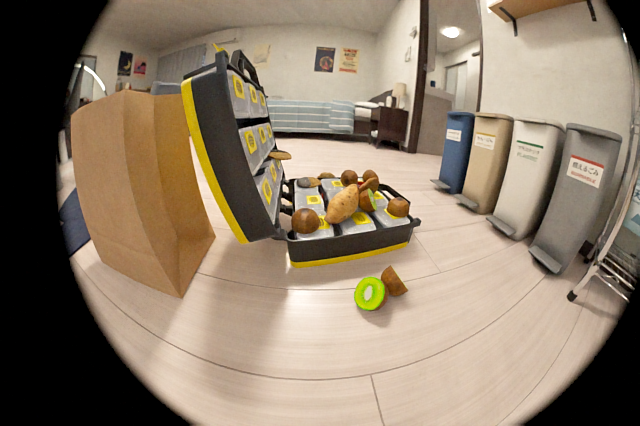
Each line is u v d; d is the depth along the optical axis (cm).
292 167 87.1
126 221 8.2
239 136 17.8
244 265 24.8
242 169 19.2
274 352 12.0
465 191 61.1
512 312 15.7
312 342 14.7
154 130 12.5
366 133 211.5
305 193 44.4
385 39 244.3
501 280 23.7
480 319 16.7
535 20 29.7
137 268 9.2
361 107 210.9
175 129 17.1
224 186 18.8
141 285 9.4
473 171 56.9
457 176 67.8
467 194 59.8
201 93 14.0
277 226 26.9
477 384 6.7
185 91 12.9
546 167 27.7
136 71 125.3
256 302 18.6
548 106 38.5
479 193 53.4
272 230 23.2
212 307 14.6
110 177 6.4
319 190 56.7
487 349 11.2
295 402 6.3
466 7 142.6
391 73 222.6
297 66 290.3
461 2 136.4
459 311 19.3
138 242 9.3
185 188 20.4
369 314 20.2
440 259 32.5
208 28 191.0
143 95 9.3
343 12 221.9
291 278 25.0
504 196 42.0
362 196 36.1
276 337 14.2
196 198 23.4
